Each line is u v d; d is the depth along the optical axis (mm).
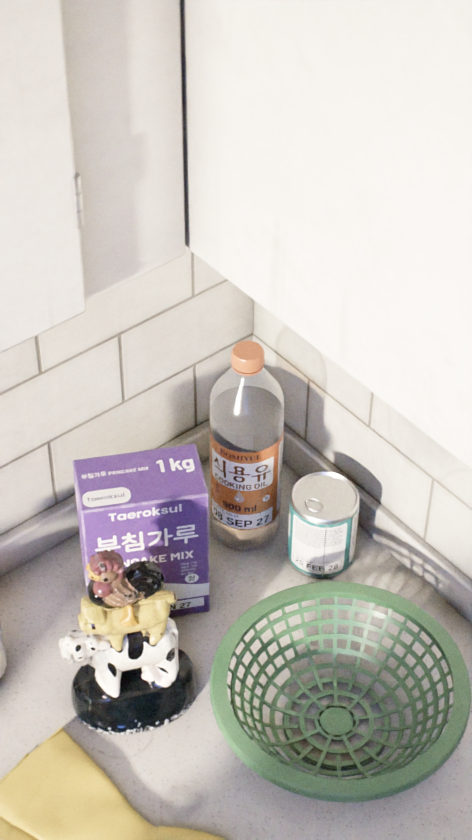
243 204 1006
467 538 1550
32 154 909
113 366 1582
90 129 957
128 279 1063
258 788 1452
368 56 831
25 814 1411
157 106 984
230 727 1414
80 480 1488
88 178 980
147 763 1471
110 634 1427
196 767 1469
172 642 1468
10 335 987
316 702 1519
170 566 1542
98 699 1483
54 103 898
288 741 1480
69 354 1524
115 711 1487
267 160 958
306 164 926
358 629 1595
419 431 1531
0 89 865
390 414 1560
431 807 1439
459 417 918
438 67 789
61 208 951
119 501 1468
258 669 1555
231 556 1667
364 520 1684
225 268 1064
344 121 875
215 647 1575
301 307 1006
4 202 916
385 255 903
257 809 1436
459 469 1505
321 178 920
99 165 980
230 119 971
